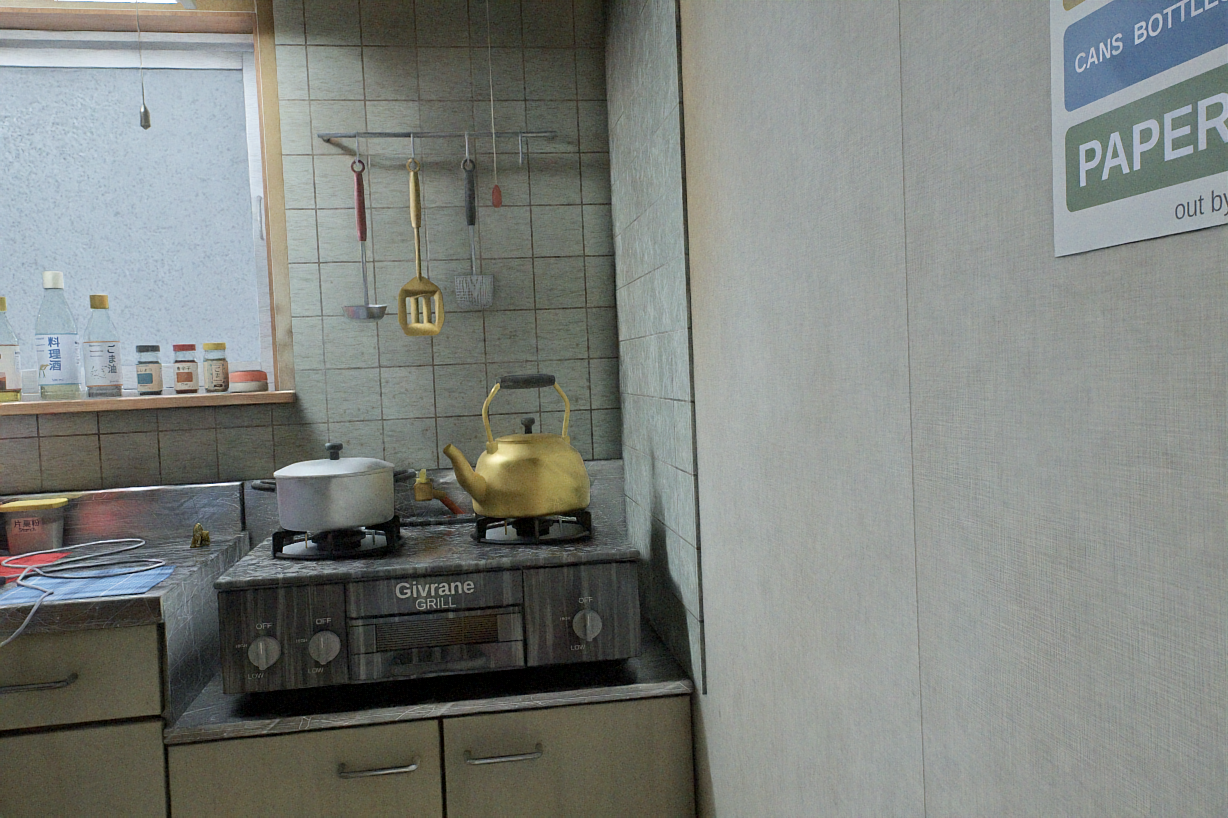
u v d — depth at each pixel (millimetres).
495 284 1900
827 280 832
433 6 1868
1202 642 426
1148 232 443
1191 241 421
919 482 681
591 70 1915
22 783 1301
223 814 1340
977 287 593
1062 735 531
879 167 721
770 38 951
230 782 1340
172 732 1315
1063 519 519
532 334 1914
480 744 1388
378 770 1333
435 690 1420
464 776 1386
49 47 1904
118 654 1314
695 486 1339
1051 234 518
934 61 633
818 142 838
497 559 1426
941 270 636
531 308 1912
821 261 844
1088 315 490
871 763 791
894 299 706
